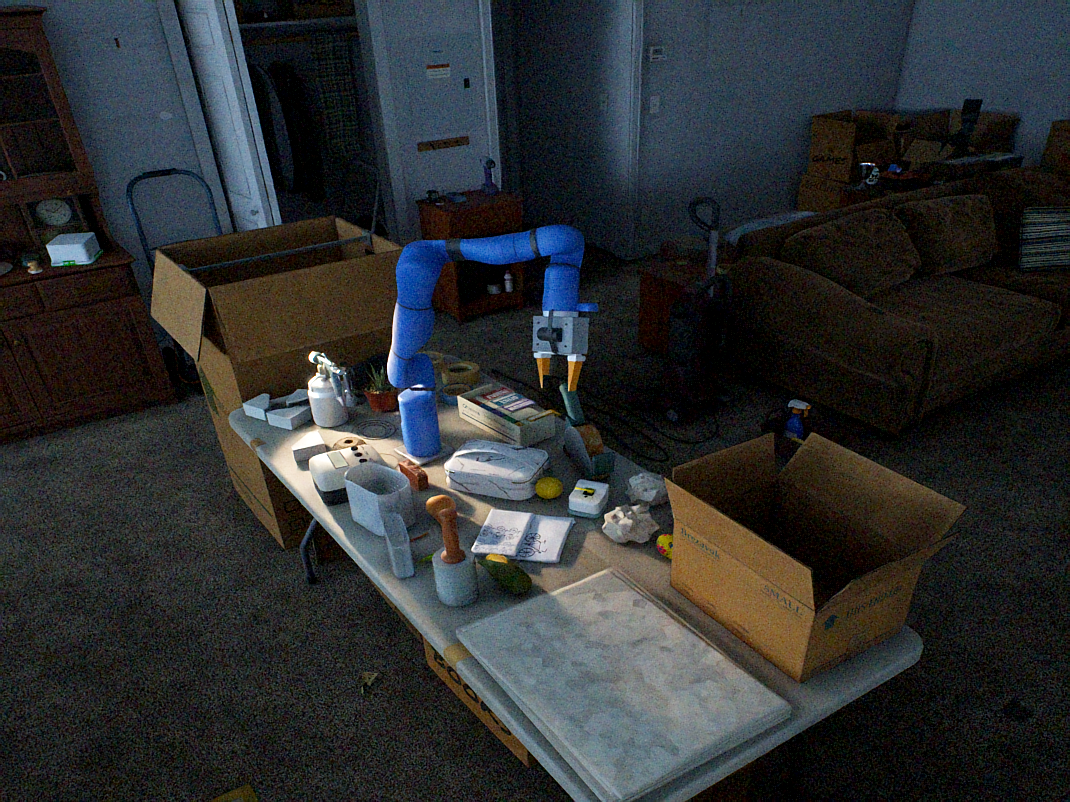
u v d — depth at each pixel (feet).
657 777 4.636
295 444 7.850
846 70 19.996
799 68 19.212
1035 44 18.369
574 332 5.902
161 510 11.175
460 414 8.455
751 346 13.294
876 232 12.907
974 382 12.401
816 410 12.936
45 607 9.574
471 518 6.973
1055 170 16.322
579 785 4.728
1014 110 19.219
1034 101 18.817
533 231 5.905
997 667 8.318
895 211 13.560
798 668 5.254
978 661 8.404
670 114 17.978
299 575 9.909
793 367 12.755
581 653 5.463
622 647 5.497
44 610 9.531
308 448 7.816
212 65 12.493
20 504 11.411
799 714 5.107
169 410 13.659
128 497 11.495
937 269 13.407
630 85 17.107
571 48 18.332
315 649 8.871
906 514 5.447
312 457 7.284
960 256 13.411
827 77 19.792
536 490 7.121
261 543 10.475
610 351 15.058
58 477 11.989
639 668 5.334
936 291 13.224
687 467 5.676
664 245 19.115
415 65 14.630
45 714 8.205
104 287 12.366
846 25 19.310
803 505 6.008
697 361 12.286
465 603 6.031
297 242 10.299
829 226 12.692
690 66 17.642
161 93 12.862
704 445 12.157
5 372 12.239
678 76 17.609
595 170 19.241
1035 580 9.406
